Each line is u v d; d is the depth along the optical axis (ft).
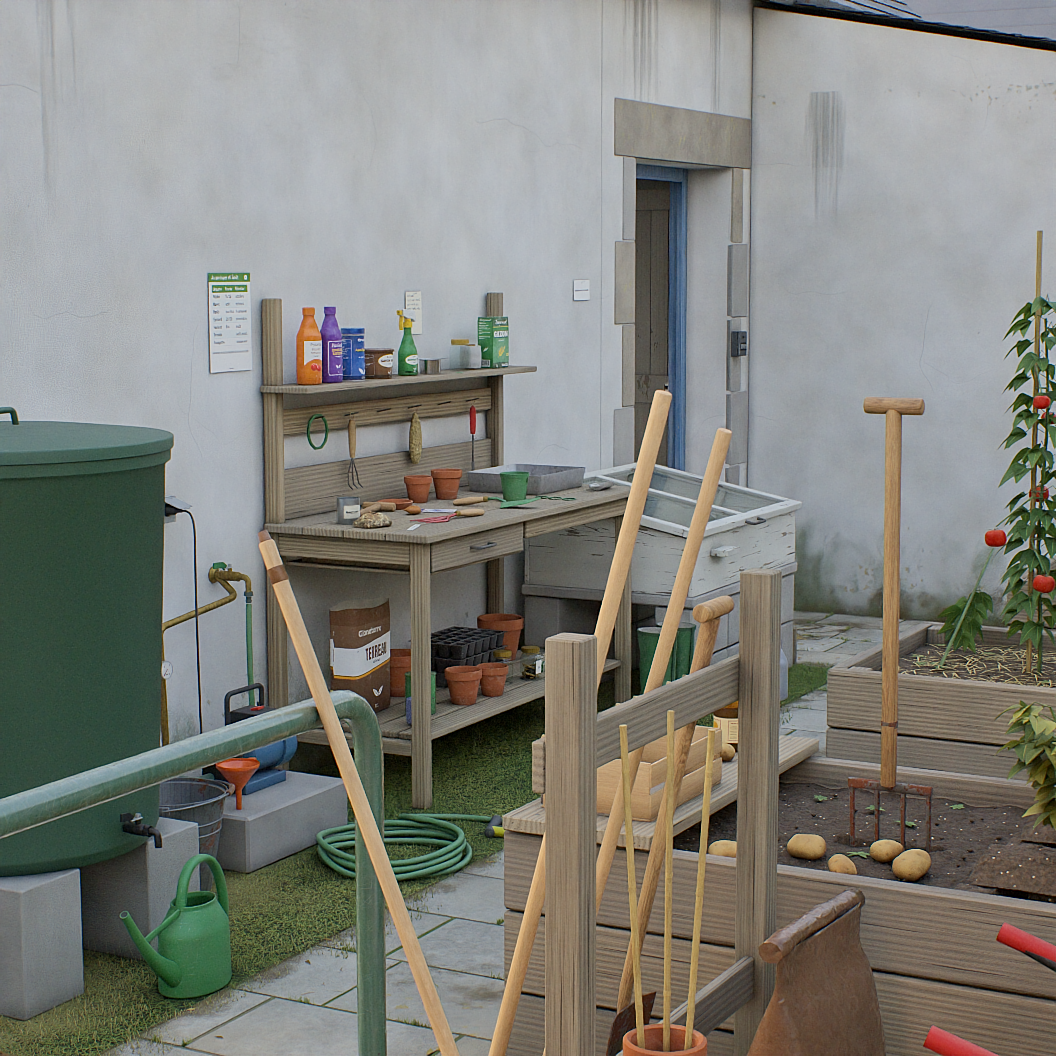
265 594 21.399
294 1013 15.074
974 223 30.617
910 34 30.746
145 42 19.158
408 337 22.815
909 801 15.245
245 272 20.754
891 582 13.669
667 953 10.684
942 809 14.948
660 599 25.008
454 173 24.253
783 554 27.429
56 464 14.671
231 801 19.008
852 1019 11.408
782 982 11.017
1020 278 30.386
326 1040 14.548
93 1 18.484
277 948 16.512
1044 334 19.683
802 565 32.540
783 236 32.066
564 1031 10.340
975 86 30.374
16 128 17.716
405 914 9.030
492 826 19.749
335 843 19.096
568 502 23.042
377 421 22.917
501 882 18.279
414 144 23.432
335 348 21.450
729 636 25.943
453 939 16.733
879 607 32.013
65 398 18.489
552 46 26.203
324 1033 14.681
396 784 21.657
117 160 18.914
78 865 15.330
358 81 22.344
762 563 26.782
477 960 16.227
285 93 21.168
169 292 19.703
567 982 10.299
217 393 20.468
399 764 22.597
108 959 16.244
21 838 15.032
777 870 12.860
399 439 23.535
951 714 18.682
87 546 14.958
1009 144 30.235
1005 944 11.358
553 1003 10.352
